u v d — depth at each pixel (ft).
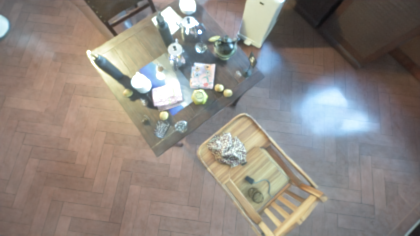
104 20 4.250
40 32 6.701
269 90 6.235
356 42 5.810
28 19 6.822
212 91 3.625
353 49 6.021
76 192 5.486
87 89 6.216
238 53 3.813
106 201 5.434
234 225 5.305
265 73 6.374
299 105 6.121
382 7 4.743
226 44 3.322
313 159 5.730
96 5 3.920
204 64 3.746
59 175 5.592
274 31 6.751
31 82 6.264
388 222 5.339
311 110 6.084
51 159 5.697
